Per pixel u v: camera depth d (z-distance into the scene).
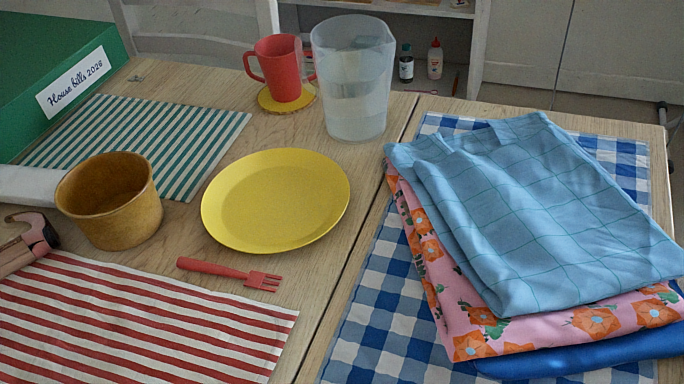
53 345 0.555
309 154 0.727
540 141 0.699
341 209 0.648
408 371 0.508
